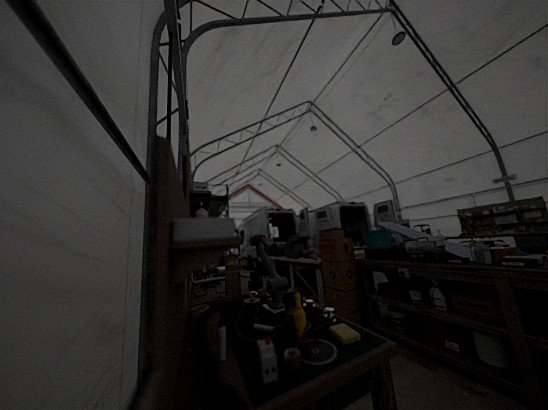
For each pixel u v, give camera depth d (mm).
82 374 722
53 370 581
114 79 1022
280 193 16848
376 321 2229
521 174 5900
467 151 6916
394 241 2573
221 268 2796
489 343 1386
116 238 1028
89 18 789
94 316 805
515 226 5790
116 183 1041
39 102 533
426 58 5093
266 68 4326
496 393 1277
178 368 508
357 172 10448
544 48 4405
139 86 1470
